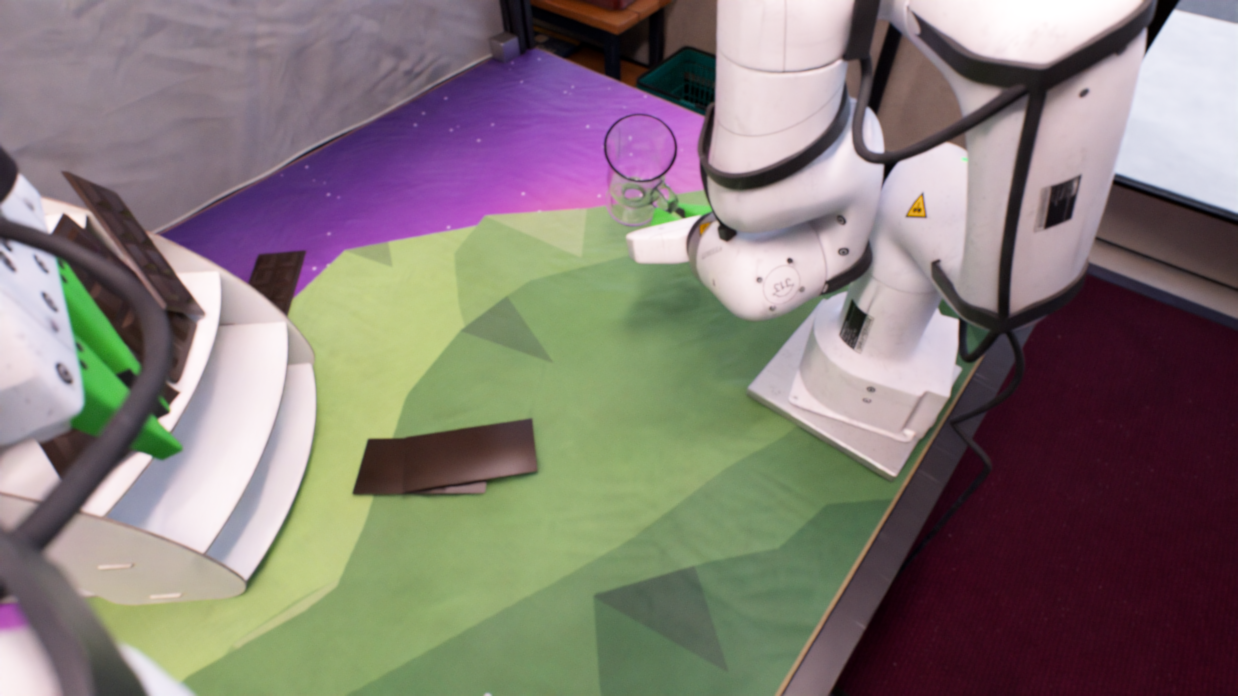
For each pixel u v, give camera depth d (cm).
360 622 56.6
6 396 20.1
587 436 68.2
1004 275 37.7
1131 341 175.2
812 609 56.8
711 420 69.3
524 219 90.7
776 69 36.0
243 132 92.2
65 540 47.0
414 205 92.9
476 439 66.4
